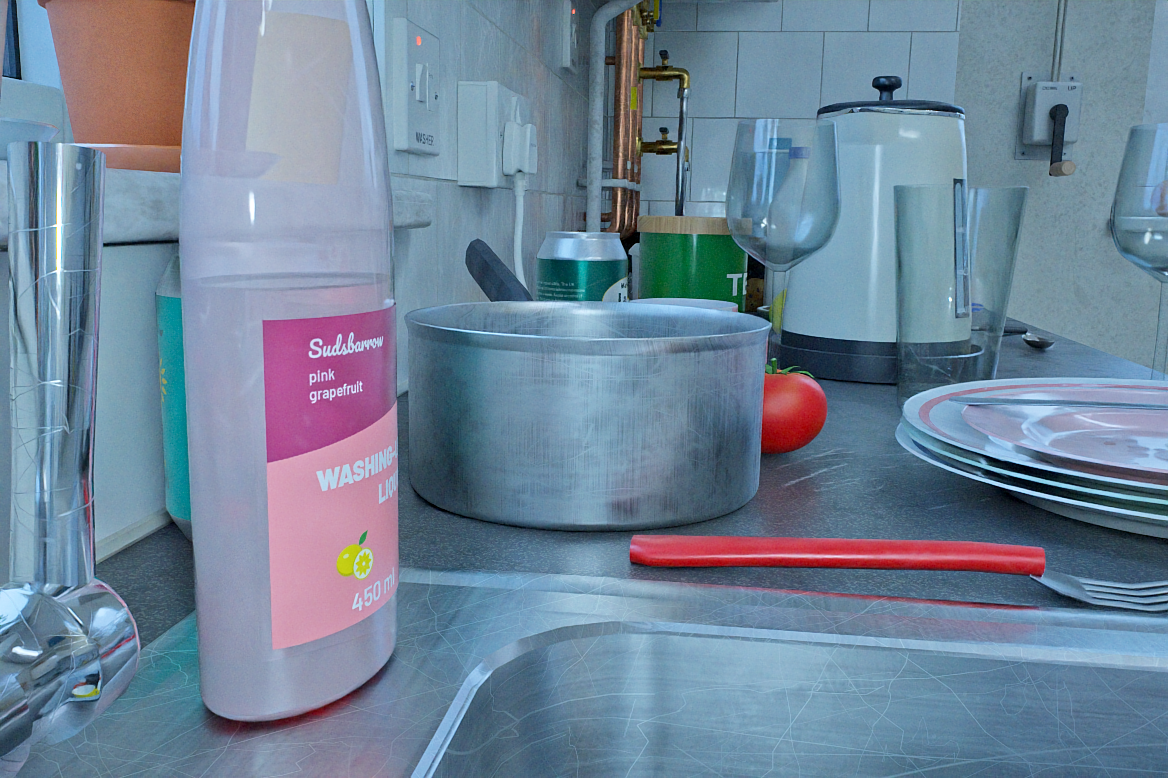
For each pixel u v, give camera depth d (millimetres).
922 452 495
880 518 459
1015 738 318
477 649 307
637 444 420
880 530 441
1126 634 329
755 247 1391
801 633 326
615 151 1562
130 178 361
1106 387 611
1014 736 318
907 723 322
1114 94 1820
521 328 566
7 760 152
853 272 831
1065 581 368
